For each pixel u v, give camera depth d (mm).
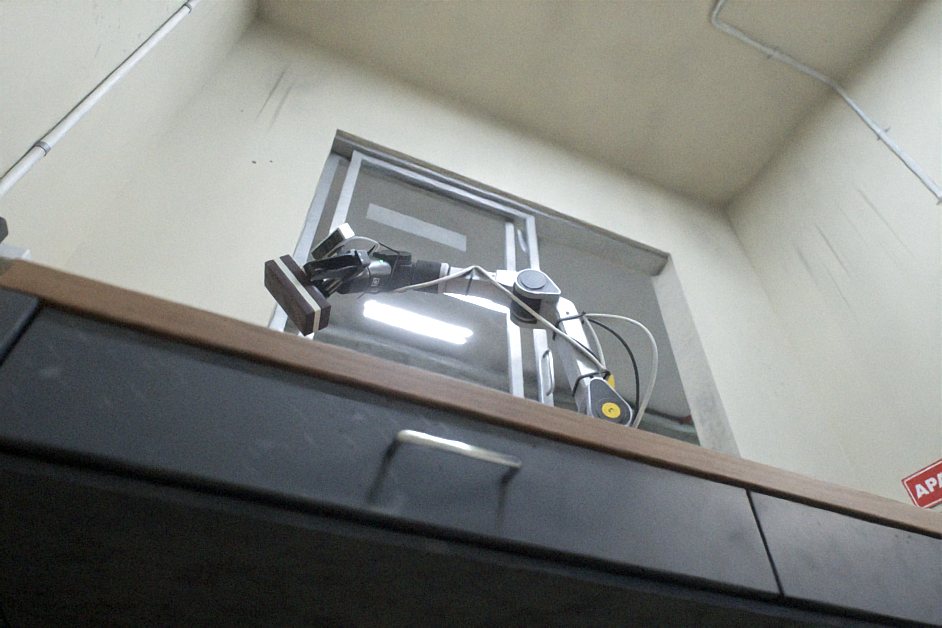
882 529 706
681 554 562
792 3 1956
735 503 636
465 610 578
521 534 508
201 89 1624
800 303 2004
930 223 1651
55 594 569
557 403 4154
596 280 3492
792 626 597
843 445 1704
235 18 1765
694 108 2223
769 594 577
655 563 543
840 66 2100
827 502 690
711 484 641
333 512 468
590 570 527
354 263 933
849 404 1724
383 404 540
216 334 512
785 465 1551
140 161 1333
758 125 2266
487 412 575
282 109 1715
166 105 1390
